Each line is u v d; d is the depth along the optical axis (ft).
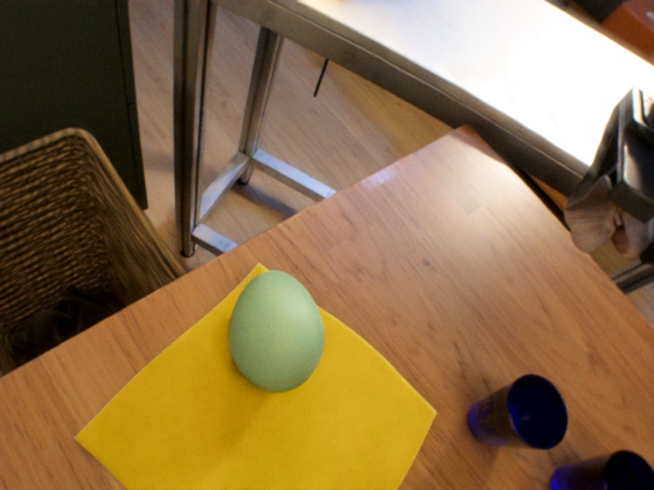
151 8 4.977
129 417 0.856
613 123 0.788
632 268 2.872
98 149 2.049
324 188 3.757
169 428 0.867
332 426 0.946
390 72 1.544
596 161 0.850
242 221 3.951
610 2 4.273
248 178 4.053
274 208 4.092
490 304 1.196
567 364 1.168
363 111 4.966
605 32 3.347
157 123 4.221
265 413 0.927
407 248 1.213
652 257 0.866
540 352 1.165
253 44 5.068
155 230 1.934
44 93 2.016
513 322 1.188
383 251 1.190
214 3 1.744
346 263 1.146
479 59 1.568
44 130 2.194
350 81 5.155
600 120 1.601
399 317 1.111
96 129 2.439
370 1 1.572
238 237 3.869
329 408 0.963
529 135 1.472
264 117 3.429
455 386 1.061
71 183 2.311
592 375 1.172
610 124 0.792
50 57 1.885
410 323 1.111
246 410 0.920
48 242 2.520
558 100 1.583
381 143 4.800
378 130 4.882
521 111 1.483
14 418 0.804
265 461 0.882
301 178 3.748
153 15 4.927
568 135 1.494
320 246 1.151
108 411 0.850
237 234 3.880
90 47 1.981
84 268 2.948
